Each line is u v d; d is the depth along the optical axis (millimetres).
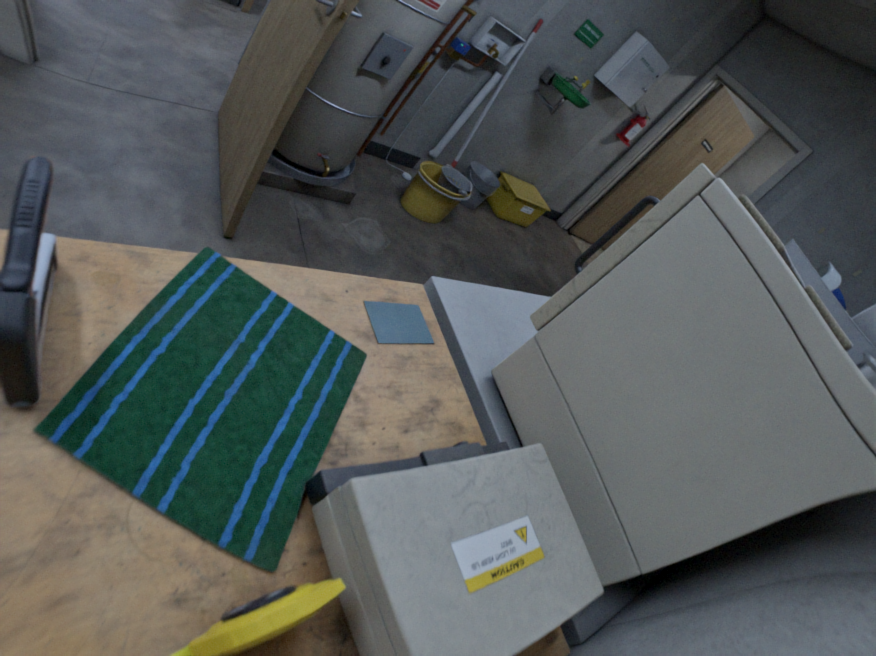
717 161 3771
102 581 265
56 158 1367
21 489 266
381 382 572
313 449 455
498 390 701
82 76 1675
